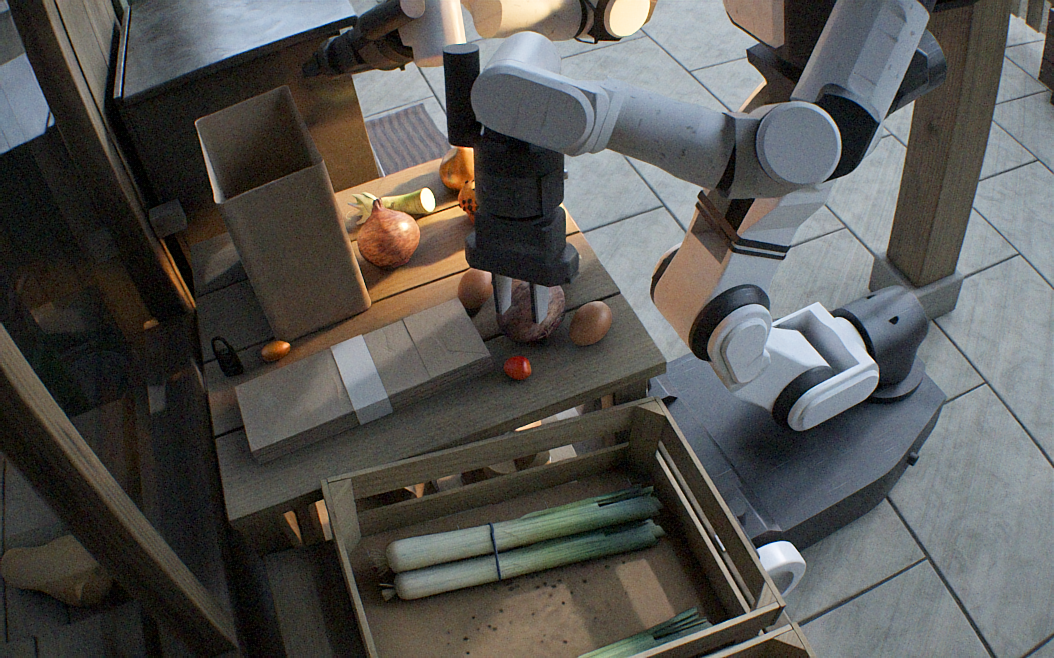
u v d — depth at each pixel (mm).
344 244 1019
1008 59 2803
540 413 972
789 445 1635
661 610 952
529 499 1054
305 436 956
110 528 728
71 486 676
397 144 2751
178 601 837
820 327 1622
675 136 767
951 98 1553
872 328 1567
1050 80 2543
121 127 1219
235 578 1054
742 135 751
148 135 1175
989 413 1811
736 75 2823
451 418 971
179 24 1254
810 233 2265
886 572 1603
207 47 1171
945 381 1886
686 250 1301
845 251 2205
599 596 962
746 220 1187
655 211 2395
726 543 919
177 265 1361
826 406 1536
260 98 1062
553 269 864
